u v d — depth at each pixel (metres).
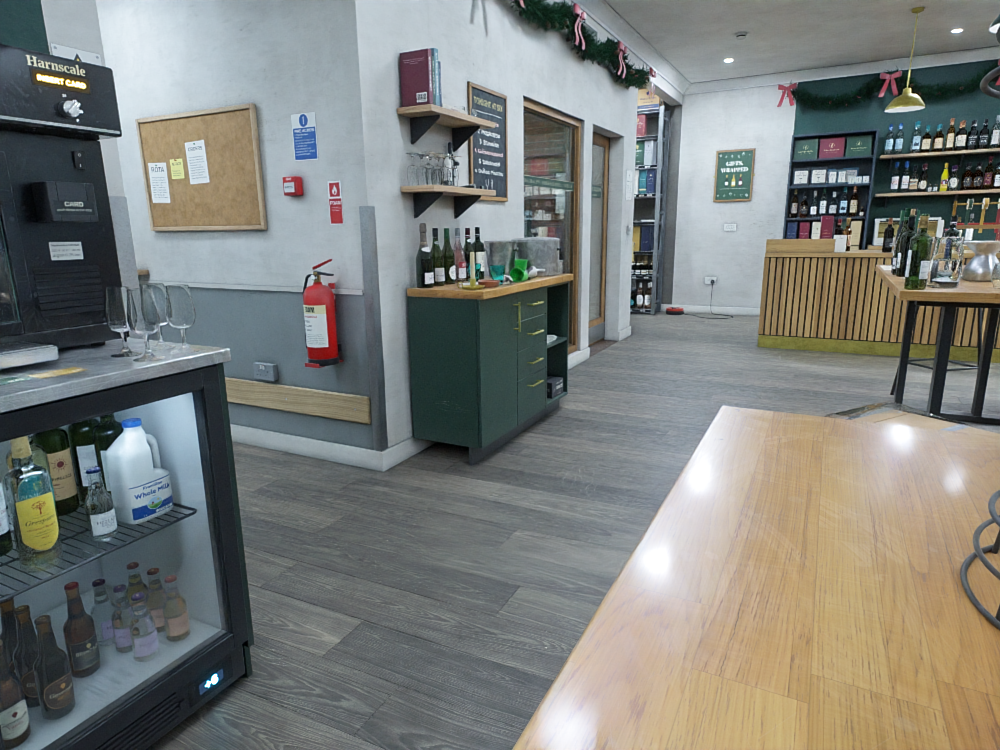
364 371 3.129
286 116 3.026
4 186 1.332
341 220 2.999
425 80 2.959
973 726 0.318
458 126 3.429
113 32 3.457
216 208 3.350
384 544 2.454
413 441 3.402
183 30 3.217
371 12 2.819
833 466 0.654
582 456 3.359
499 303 3.221
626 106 6.195
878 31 6.070
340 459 3.310
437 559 2.337
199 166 3.342
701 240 8.522
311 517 2.694
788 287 6.023
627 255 6.708
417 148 3.214
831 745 0.307
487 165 3.845
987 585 0.439
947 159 7.141
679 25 5.750
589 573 2.229
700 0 5.123
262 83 3.052
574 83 4.970
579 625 1.940
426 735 1.531
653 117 8.486
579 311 5.608
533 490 2.935
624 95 6.107
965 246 6.811
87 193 1.448
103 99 1.432
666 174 8.494
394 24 2.966
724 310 8.556
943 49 6.769
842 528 0.522
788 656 0.369
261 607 2.059
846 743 0.308
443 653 1.822
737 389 4.673
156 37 3.315
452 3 3.374
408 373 3.327
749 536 0.510
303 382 3.341
